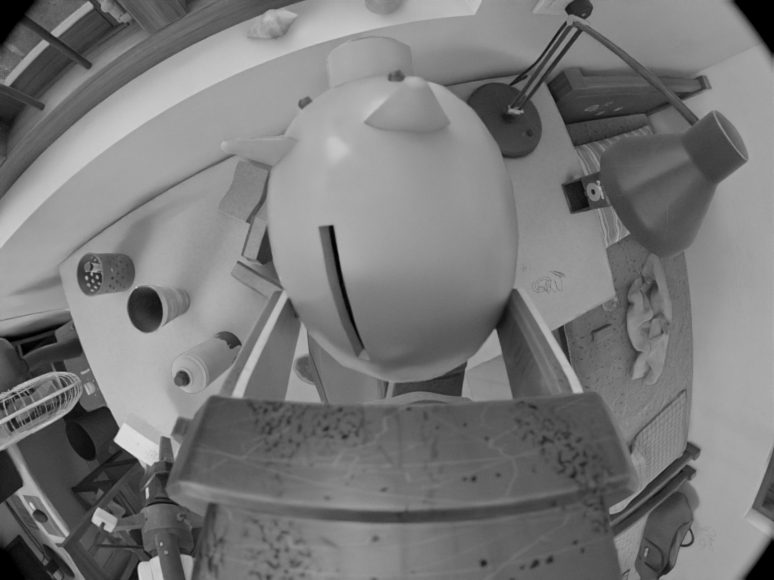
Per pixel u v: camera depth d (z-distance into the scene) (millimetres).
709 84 558
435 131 76
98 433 1069
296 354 562
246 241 437
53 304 725
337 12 316
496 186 85
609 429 53
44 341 900
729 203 710
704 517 966
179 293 494
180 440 68
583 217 585
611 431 52
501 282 95
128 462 1104
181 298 494
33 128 230
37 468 825
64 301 773
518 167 561
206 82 312
